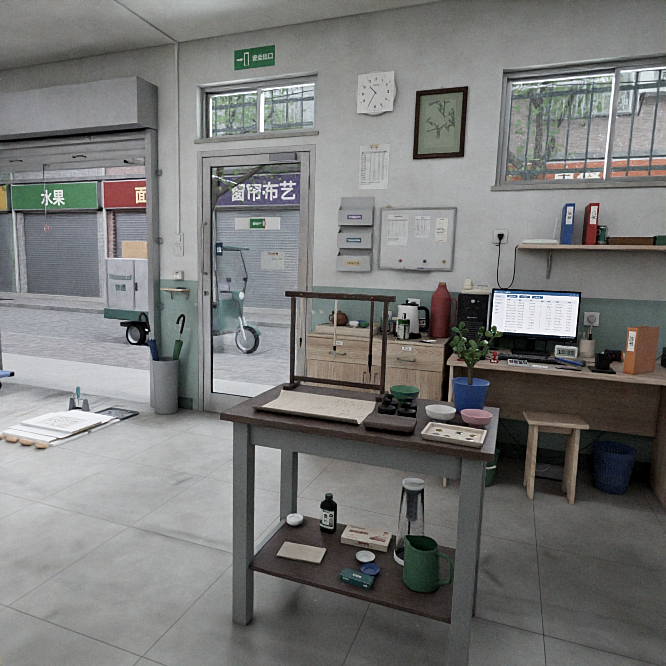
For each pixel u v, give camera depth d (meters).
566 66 3.006
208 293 4.009
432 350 2.973
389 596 1.542
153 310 4.121
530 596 1.900
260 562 1.699
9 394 4.505
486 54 3.089
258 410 1.633
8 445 3.277
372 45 3.328
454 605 1.423
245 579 1.674
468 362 1.677
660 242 2.732
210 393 4.121
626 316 2.983
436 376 2.983
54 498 2.568
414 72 3.253
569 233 2.848
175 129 3.943
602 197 2.957
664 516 2.568
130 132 4.029
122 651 1.573
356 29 3.353
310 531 1.908
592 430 3.122
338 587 1.578
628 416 2.945
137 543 2.179
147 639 1.626
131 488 2.707
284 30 3.532
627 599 1.899
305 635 1.664
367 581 1.578
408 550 1.592
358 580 1.582
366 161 3.432
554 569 2.078
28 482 2.743
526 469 2.829
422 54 3.222
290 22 3.478
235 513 1.657
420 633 1.689
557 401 3.074
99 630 1.659
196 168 3.917
